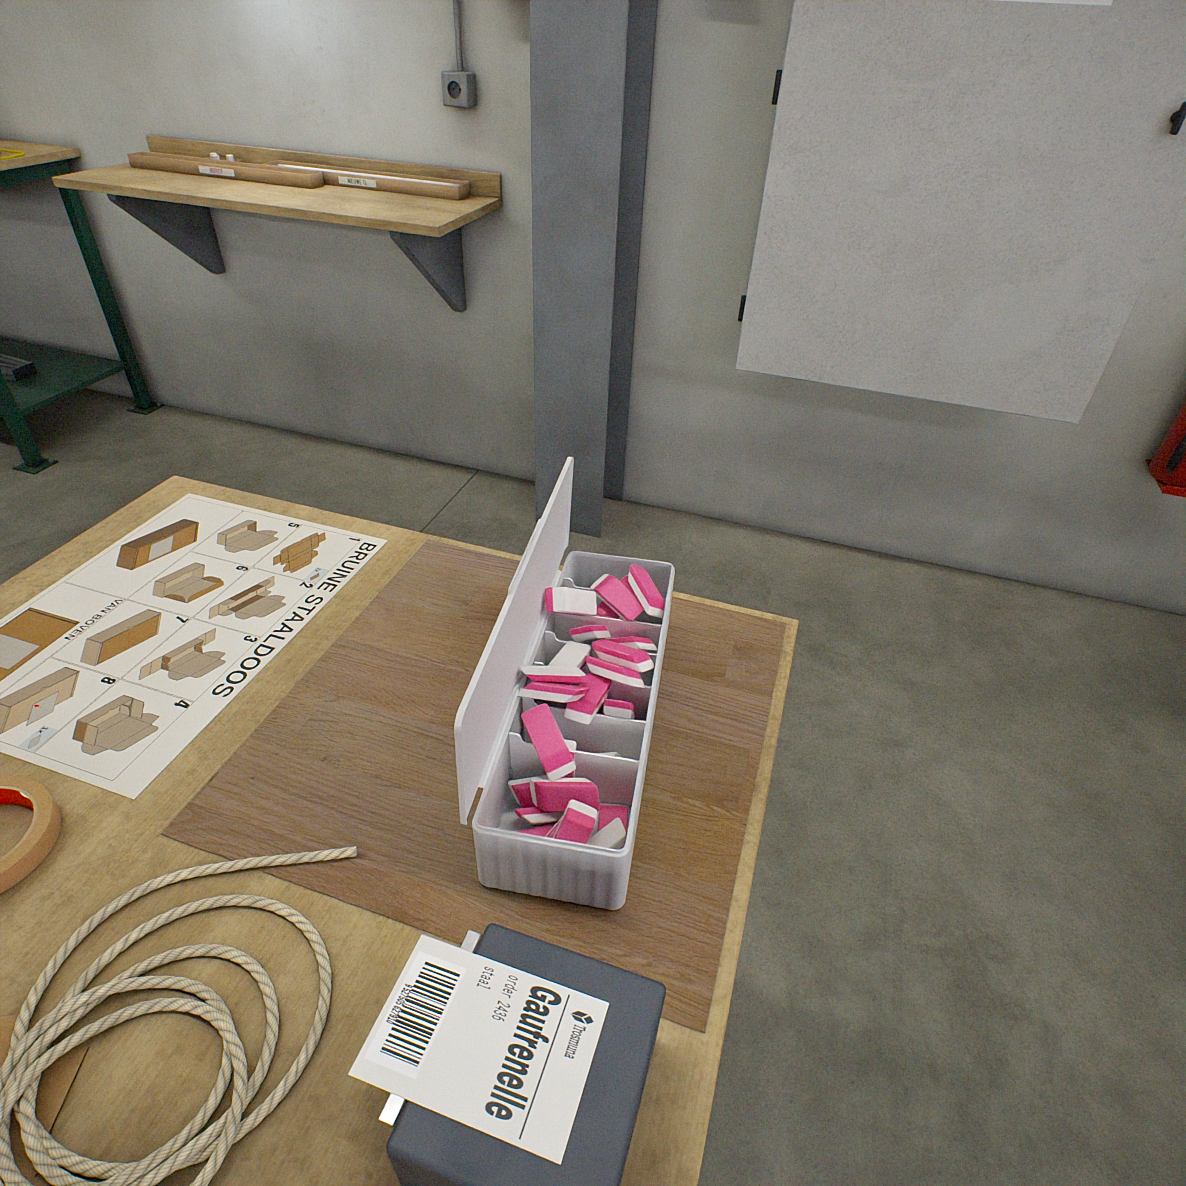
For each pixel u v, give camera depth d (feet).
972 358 5.625
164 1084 1.431
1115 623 7.046
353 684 2.260
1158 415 6.254
